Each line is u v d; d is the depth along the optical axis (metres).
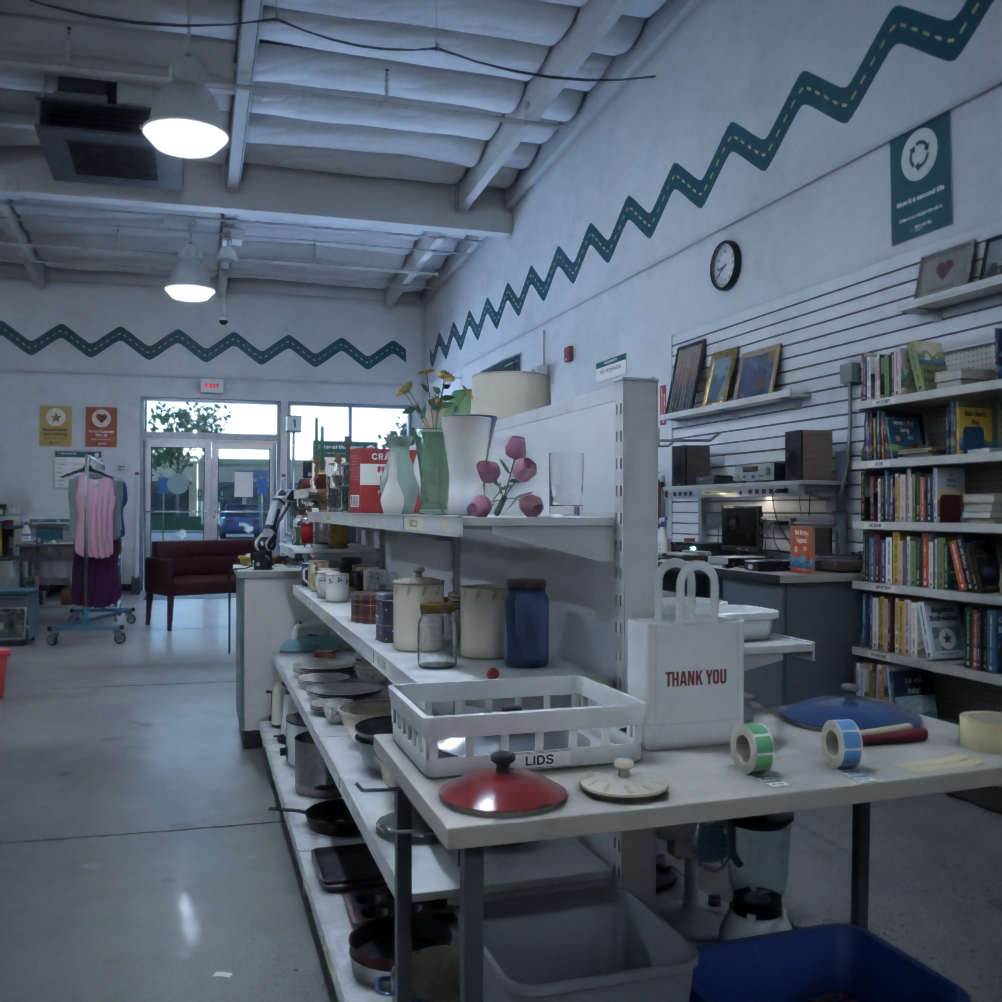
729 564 4.952
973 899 2.787
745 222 6.105
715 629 1.542
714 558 5.280
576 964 1.584
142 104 7.738
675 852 2.282
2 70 7.627
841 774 1.363
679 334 6.910
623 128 7.874
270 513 4.789
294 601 4.667
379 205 10.227
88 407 13.236
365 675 3.642
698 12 6.672
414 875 1.748
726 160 6.324
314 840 2.895
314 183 10.019
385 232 11.078
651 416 1.786
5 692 5.916
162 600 12.036
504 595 2.049
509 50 7.605
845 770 1.380
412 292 14.563
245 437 13.930
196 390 13.684
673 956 1.426
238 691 4.802
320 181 10.038
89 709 5.454
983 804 3.650
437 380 13.946
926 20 4.533
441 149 9.415
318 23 7.156
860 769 1.389
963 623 4.243
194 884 2.911
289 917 2.683
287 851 3.213
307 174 9.997
